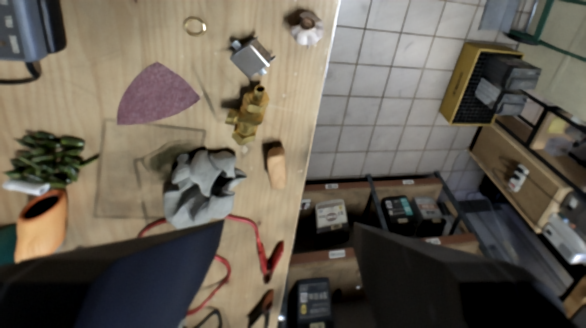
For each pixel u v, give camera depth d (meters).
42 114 0.310
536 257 1.773
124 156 0.352
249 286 0.509
